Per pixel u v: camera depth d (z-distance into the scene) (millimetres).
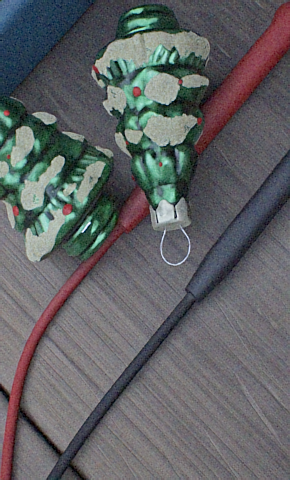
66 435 317
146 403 318
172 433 314
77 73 356
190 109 315
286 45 345
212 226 334
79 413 319
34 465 315
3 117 308
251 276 328
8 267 336
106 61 316
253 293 326
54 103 353
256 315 324
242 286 327
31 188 308
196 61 318
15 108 312
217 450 311
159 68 310
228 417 314
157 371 321
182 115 311
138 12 320
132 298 329
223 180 339
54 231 307
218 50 355
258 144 342
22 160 306
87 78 355
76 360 324
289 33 344
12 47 335
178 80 312
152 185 315
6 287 334
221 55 354
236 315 324
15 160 306
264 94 348
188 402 317
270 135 343
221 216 335
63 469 309
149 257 333
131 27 319
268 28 346
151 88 311
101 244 318
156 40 308
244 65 341
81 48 359
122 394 319
